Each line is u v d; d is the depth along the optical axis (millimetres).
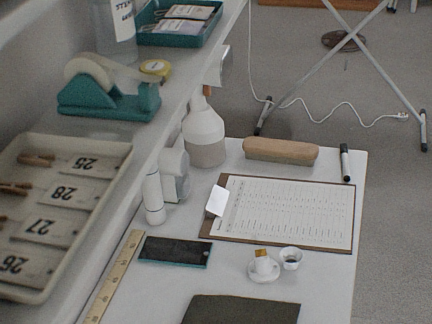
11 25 448
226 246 1228
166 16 1103
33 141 806
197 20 1102
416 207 2406
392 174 2592
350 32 2590
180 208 1334
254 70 3446
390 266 2151
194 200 1354
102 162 765
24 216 689
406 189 2503
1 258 629
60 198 709
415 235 2274
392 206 2420
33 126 856
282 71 3419
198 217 1306
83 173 747
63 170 755
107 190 691
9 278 604
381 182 2551
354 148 2766
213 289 1134
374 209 2412
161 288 1143
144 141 809
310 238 1229
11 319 567
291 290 1122
